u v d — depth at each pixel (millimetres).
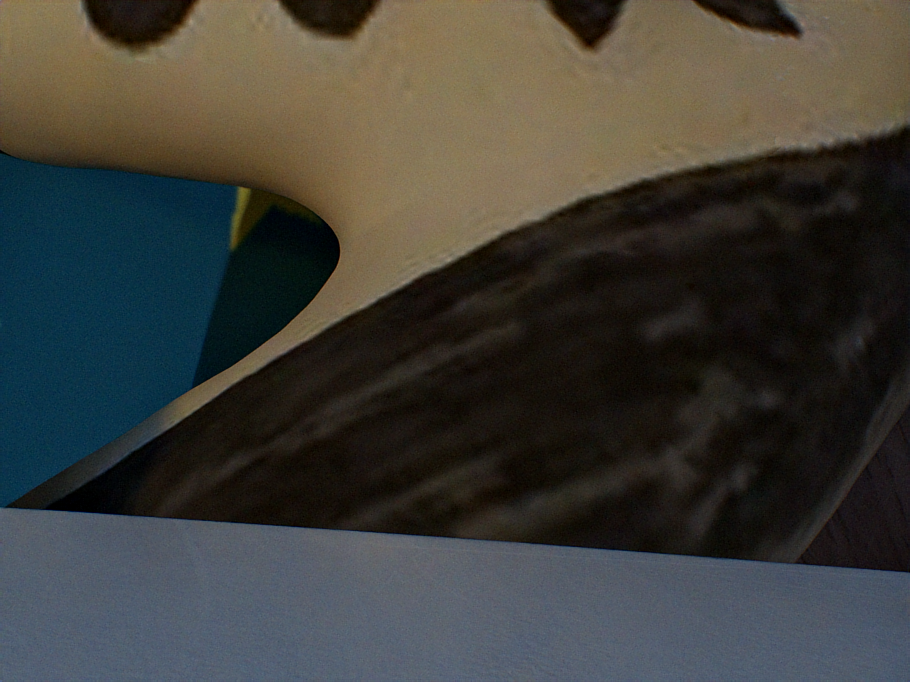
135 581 62
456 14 137
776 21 140
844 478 130
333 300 136
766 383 123
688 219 129
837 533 283
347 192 143
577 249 127
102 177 187
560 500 117
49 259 185
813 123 135
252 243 201
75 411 189
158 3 146
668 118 134
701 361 122
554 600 63
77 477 138
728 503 120
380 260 136
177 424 134
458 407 121
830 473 127
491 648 57
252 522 121
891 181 135
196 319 198
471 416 120
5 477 185
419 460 119
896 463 292
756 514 122
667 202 129
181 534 69
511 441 119
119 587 61
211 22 144
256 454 125
